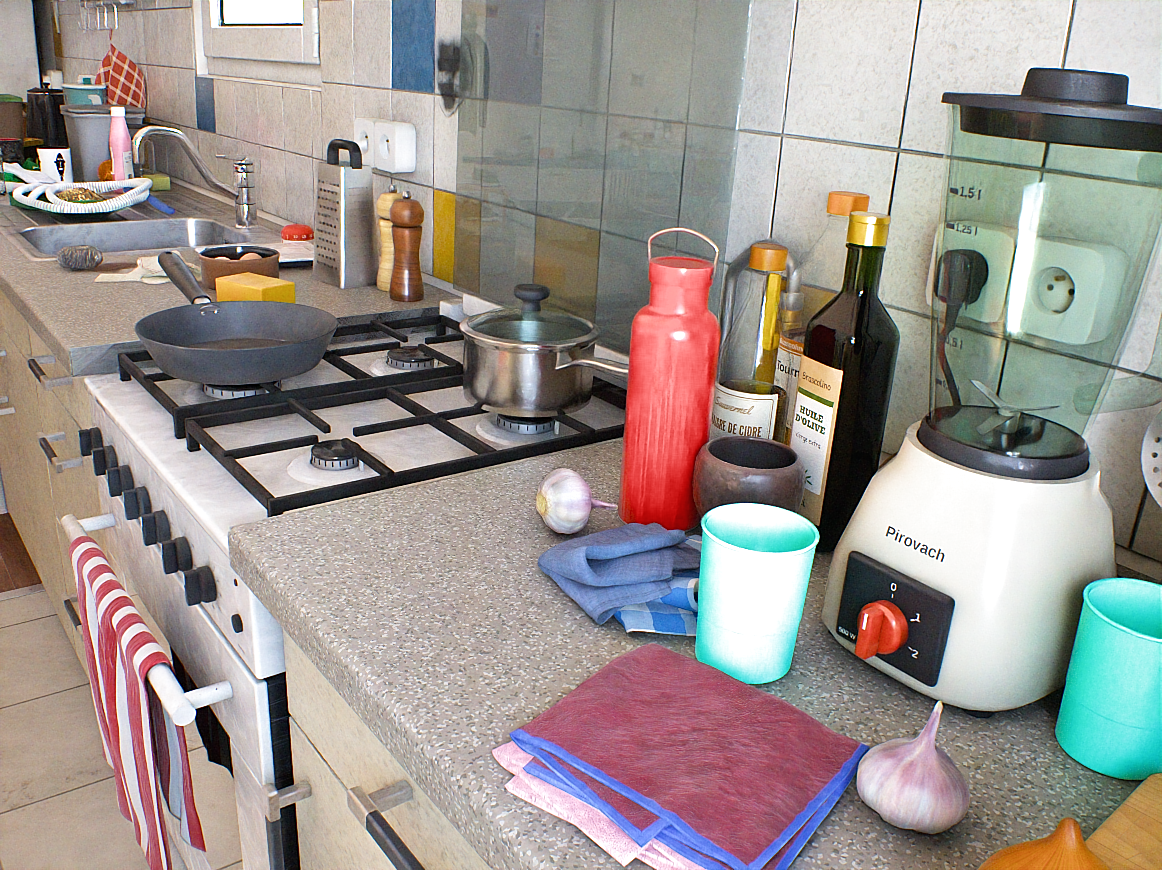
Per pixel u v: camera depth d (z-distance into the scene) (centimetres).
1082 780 57.3
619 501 87.1
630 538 75.4
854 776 56.8
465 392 114.0
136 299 151.0
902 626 62.3
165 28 265.0
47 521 198.7
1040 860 39.5
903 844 51.8
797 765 55.6
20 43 375.8
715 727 57.5
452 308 152.7
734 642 63.9
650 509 84.2
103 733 126.3
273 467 103.3
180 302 150.6
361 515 85.2
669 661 62.8
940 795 50.7
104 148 265.0
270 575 75.2
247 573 79.2
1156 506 81.7
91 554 115.5
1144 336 80.1
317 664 69.7
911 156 94.3
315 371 134.6
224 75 244.7
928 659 61.9
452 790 55.5
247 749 94.7
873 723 61.6
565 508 80.5
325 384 118.5
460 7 150.4
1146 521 82.6
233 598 89.6
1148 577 82.4
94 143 263.0
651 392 80.8
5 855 161.5
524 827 51.6
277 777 94.4
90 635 118.4
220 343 128.9
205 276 158.7
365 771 77.4
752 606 62.5
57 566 198.6
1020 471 60.8
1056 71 55.7
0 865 159.6
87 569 113.7
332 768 83.6
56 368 158.2
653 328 79.3
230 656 93.3
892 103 94.9
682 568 74.4
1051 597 60.6
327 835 88.2
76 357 126.2
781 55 104.3
